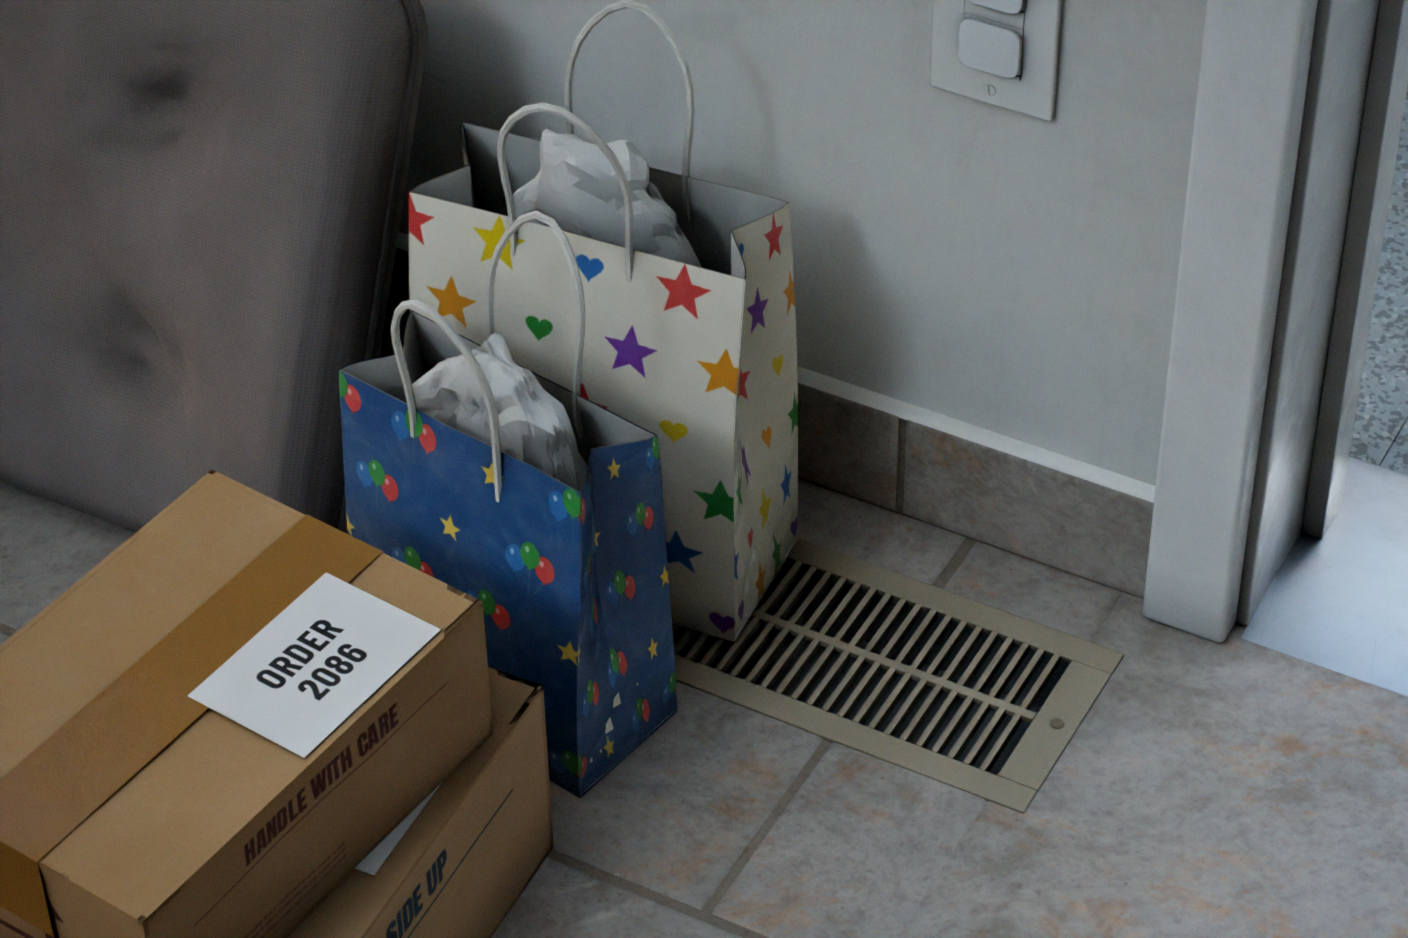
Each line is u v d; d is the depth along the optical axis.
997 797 1.734
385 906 1.528
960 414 1.840
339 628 1.536
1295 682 1.797
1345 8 1.581
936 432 1.845
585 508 1.619
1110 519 1.819
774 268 1.732
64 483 1.868
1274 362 1.705
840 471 1.903
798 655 1.881
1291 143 1.594
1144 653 1.815
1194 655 1.814
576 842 1.715
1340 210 1.709
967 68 1.681
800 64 1.742
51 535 1.900
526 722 1.627
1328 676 1.800
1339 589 1.844
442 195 1.743
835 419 1.879
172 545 1.582
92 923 1.435
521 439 1.642
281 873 1.490
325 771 1.489
